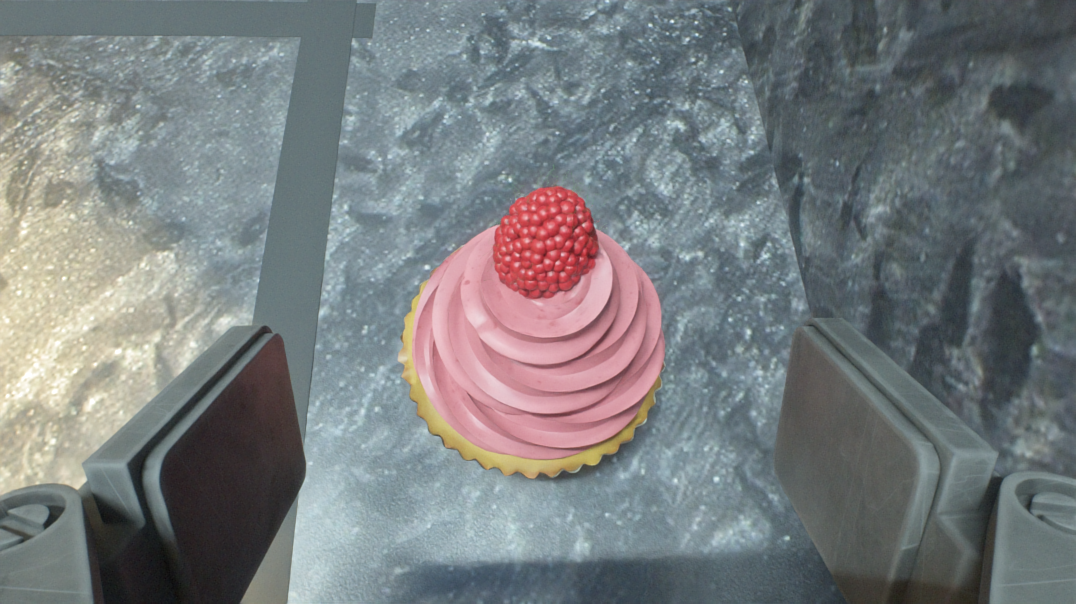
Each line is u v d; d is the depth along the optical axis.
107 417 0.166
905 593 0.074
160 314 0.180
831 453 0.089
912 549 0.071
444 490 0.164
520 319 0.118
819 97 0.186
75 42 0.221
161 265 0.186
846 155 0.173
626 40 0.239
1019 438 0.116
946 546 0.066
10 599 0.051
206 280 0.185
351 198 0.201
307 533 0.157
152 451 0.069
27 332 0.175
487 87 0.224
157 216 0.193
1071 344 0.105
